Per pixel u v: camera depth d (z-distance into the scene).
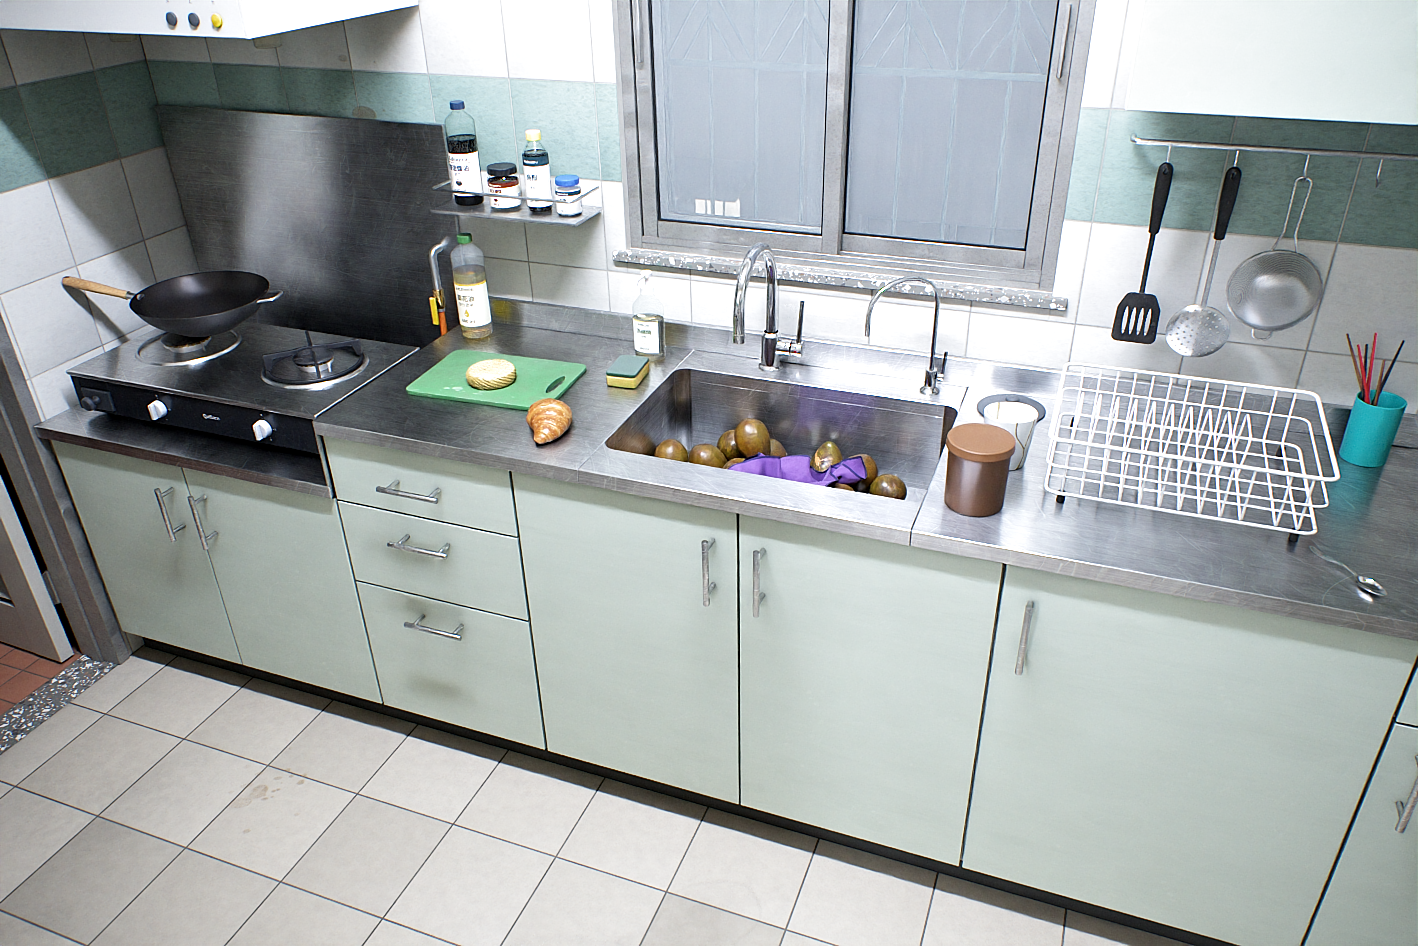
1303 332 1.895
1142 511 1.731
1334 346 1.887
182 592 2.533
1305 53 1.419
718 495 1.802
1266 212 1.825
